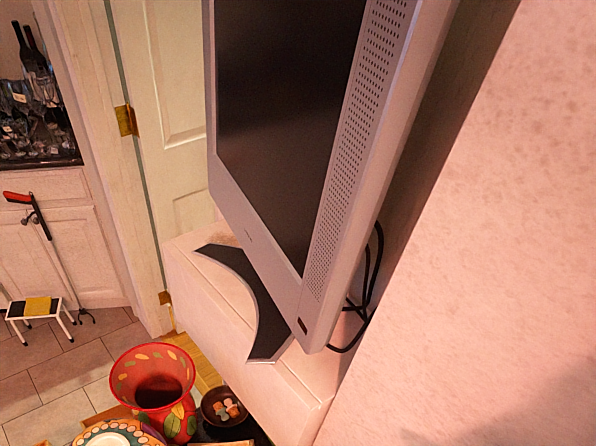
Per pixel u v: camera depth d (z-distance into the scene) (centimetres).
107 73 118.6
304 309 41.7
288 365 53.0
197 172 154.1
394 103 22.7
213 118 51.7
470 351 29.2
